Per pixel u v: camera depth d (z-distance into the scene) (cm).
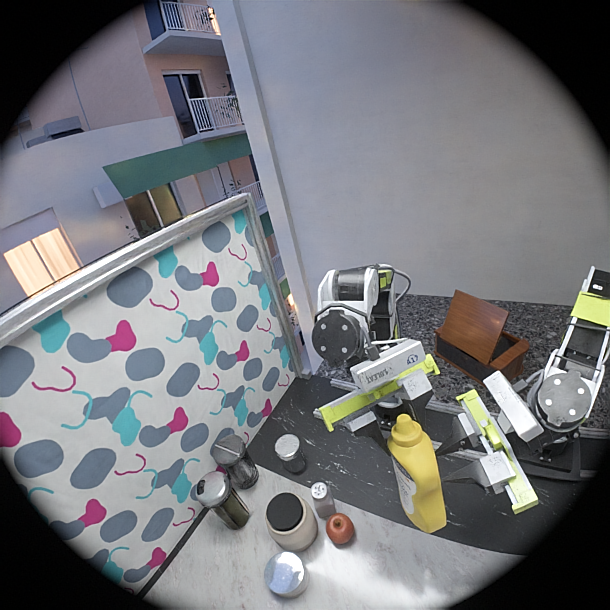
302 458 79.7
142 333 58.6
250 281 85.9
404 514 64.4
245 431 89.3
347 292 42.5
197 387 72.1
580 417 28.4
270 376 98.4
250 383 89.7
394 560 56.5
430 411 86.9
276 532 57.4
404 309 255.5
